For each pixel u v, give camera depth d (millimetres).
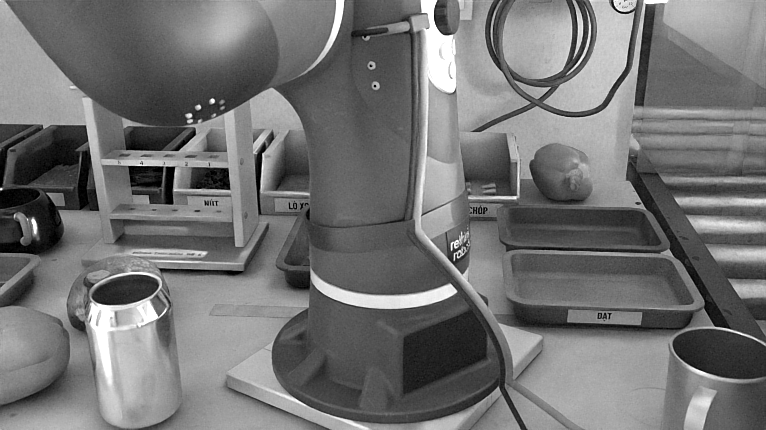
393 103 598
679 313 782
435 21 589
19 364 666
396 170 608
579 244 915
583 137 1216
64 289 889
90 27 429
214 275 918
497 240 1002
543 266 898
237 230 941
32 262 883
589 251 897
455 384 664
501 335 599
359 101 605
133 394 634
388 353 636
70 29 433
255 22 469
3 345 660
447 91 611
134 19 427
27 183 1168
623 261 888
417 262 625
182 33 436
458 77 1200
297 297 866
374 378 647
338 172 620
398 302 634
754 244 1137
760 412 579
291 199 1075
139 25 428
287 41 510
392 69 589
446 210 627
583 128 1211
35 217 955
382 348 641
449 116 618
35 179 1189
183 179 1121
